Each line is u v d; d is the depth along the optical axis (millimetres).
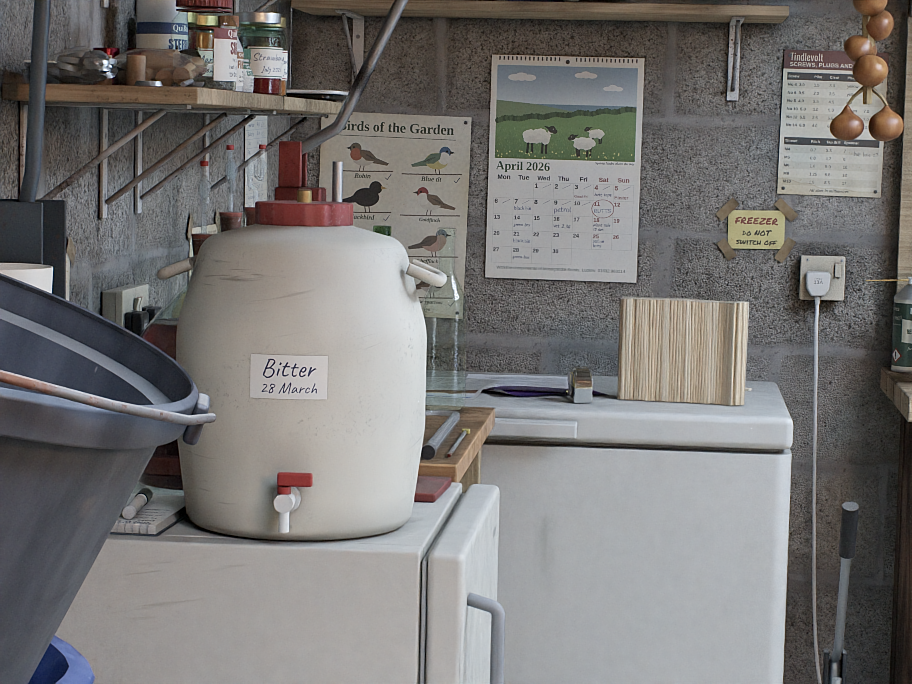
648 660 3694
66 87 2425
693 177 4227
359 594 2456
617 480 3670
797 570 4279
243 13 2958
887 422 4233
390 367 2489
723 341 3766
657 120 4222
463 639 2457
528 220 4262
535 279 4276
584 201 4248
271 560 2463
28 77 2549
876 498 4250
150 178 3164
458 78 4254
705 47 4202
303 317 2442
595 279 4258
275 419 2448
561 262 4263
